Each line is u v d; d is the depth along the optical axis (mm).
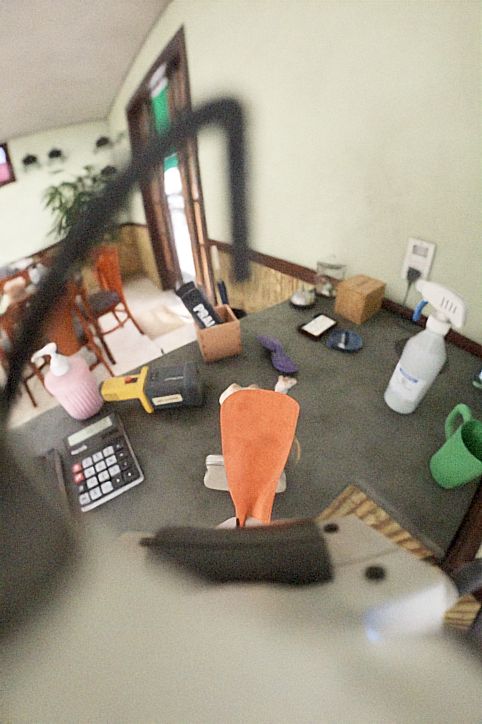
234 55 599
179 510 292
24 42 498
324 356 525
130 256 3483
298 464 337
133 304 2738
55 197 2080
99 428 383
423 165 408
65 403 386
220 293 1383
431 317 293
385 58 306
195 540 57
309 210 769
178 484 324
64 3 367
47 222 2506
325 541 53
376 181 530
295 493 302
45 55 691
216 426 405
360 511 345
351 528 72
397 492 276
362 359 506
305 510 281
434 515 235
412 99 331
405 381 347
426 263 518
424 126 351
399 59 286
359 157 529
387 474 301
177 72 996
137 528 270
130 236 3325
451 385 411
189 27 630
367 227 625
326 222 737
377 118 425
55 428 408
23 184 2067
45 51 655
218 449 370
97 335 1656
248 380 487
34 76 848
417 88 306
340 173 603
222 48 609
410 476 290
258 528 62
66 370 380
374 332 581
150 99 1448
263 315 683
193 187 1523
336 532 72
